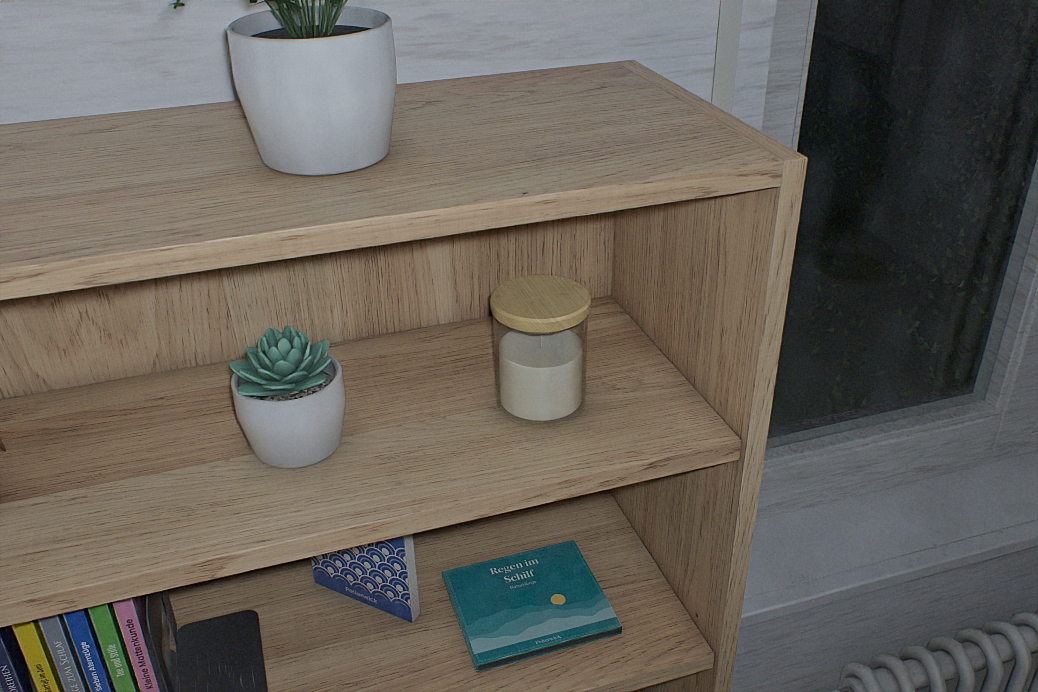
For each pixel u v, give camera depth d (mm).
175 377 843
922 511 1454
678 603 924
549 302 736
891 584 1350
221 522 675
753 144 654
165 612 926
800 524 1434
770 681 1426
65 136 696
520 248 906
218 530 668
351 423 777
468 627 889
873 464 1428
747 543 800
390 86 611
